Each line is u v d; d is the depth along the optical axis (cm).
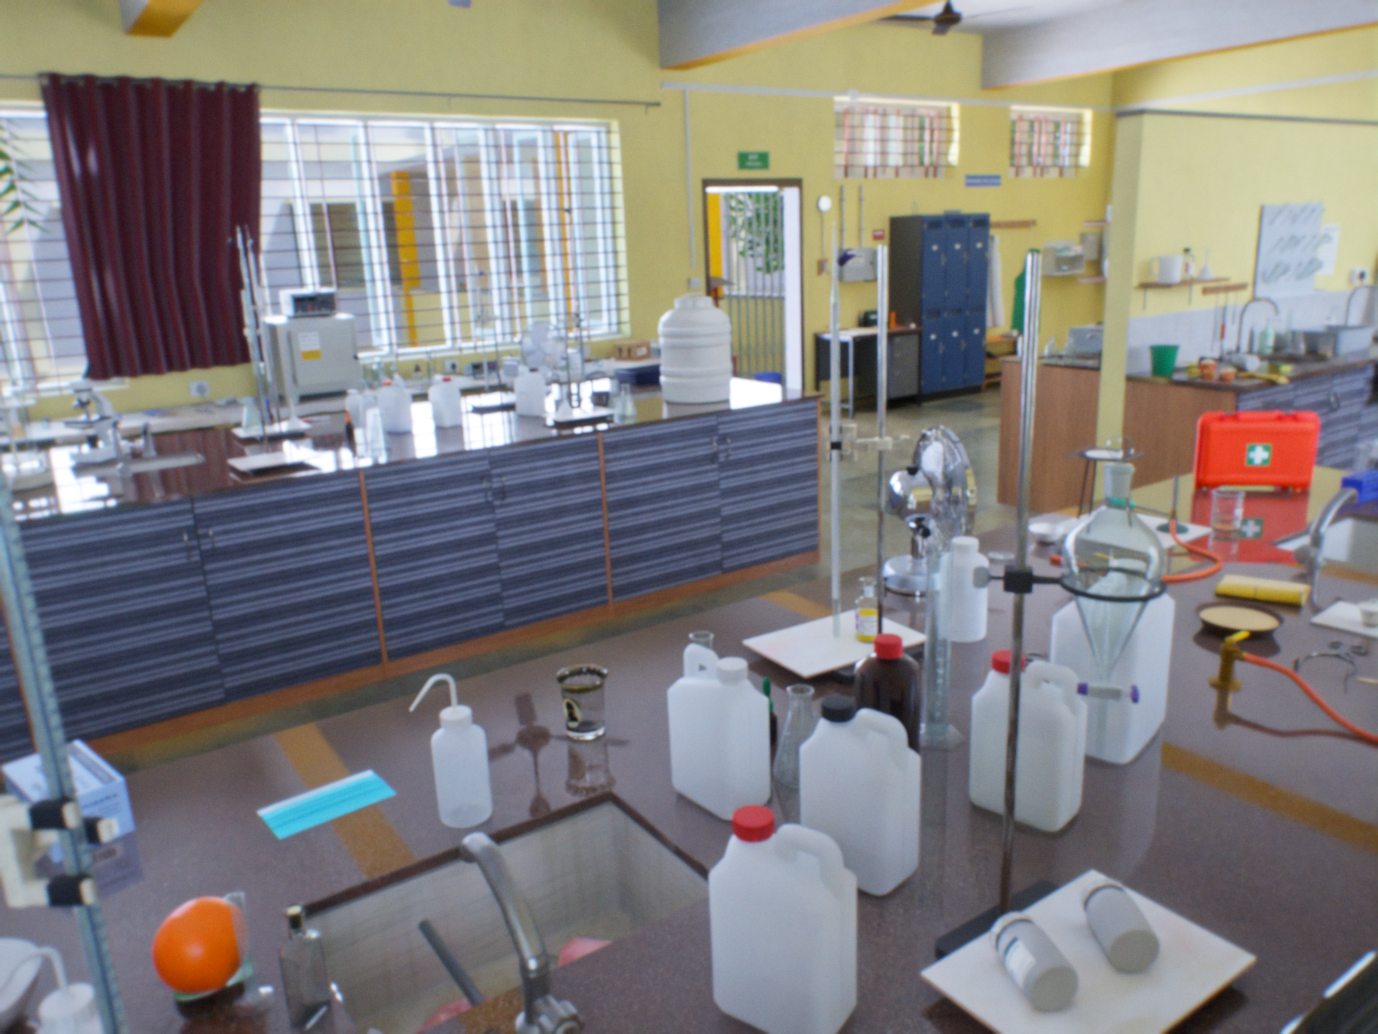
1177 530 265.6
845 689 185.3
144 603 362.6
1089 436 583.3
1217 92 1055.8
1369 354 593.7
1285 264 625.0
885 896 127.6
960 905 125.3
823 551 563.0
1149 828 139.5
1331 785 148.1
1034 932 107.4
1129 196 537.4
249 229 667.9
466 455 420.6
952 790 150.8
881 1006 109.6
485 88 751.0
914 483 227.6
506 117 767.3
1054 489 609.5
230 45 653.2
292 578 390.3
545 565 451.7
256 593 383.8
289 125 683.1
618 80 809.5
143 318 646.4
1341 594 221.1
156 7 554.7
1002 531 276.1
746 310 1154.8
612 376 781.8
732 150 882.3
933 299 992.0
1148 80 1114.7
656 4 815.3
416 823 147.9
